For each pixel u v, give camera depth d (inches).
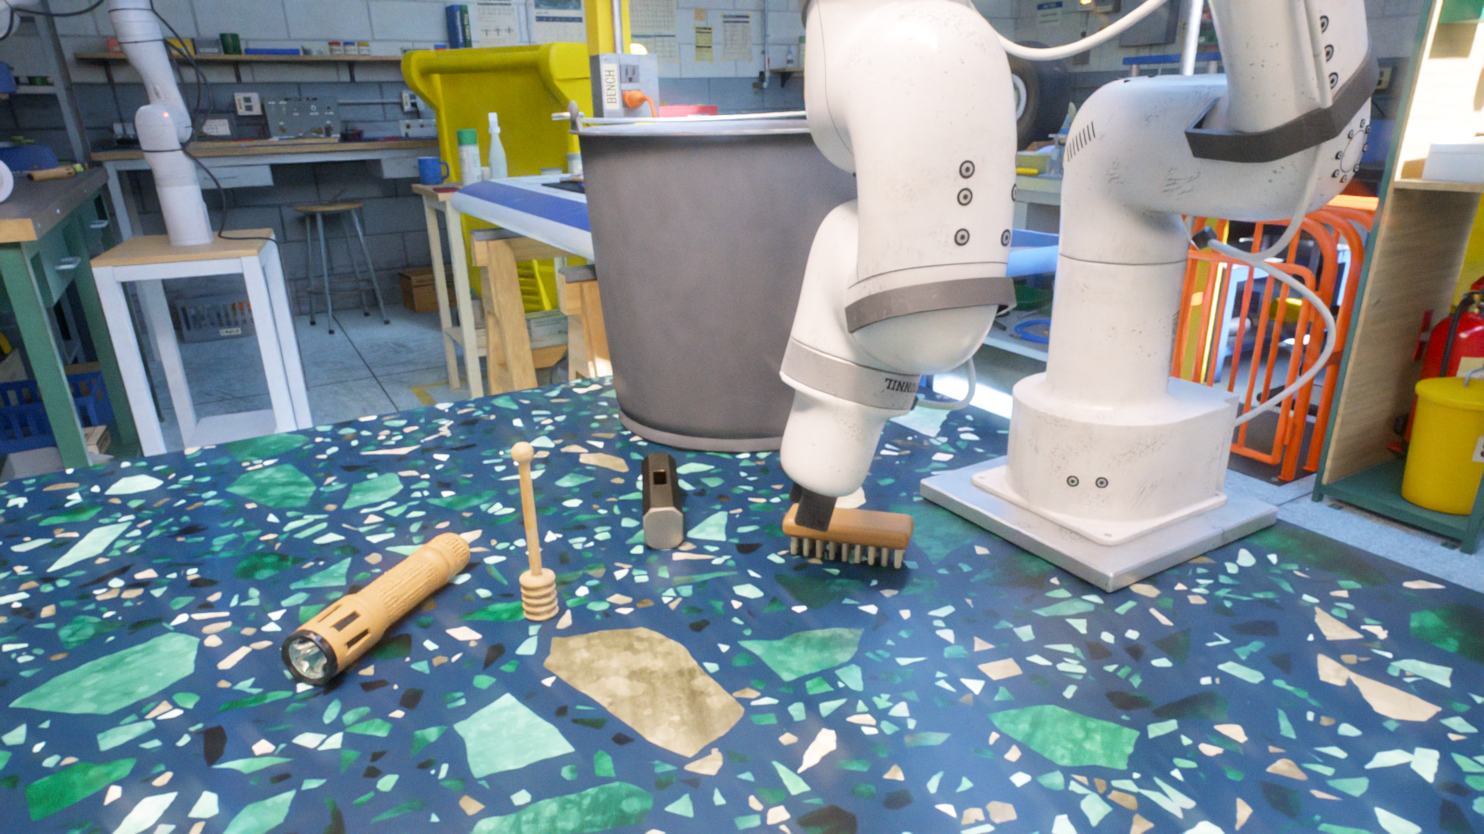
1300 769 16.08
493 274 106.72
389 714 18.07
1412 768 16.06
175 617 21.69
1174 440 23.11
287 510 27.32
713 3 222.38
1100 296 22.71
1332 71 17.00
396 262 203.42
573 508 27.05
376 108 192.24
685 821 15.23
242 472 30.25
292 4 179.39
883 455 30.50
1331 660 19.10
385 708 18.25
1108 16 242.45
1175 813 15.16
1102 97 22.01
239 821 15.44
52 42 162.89
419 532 25.74
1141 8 16.04
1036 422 24.09
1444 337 93.08
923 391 36.93
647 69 60.76
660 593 22.30
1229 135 18.21
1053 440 23.73
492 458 30.98
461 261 123.32
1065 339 23.78
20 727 17.96
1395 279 90.92
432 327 183.25
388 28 188.90
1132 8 232.58
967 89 15.46
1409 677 18.51
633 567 23.57
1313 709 17.62
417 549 22.56
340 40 185.31
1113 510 23.57
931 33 15.35
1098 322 22.93
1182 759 16.38
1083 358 23.45
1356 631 20.10
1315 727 17.12
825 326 18.93
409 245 203.67
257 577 23.45
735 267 28.16
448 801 15.78
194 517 26.99
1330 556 23.31
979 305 16.58
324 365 158.14
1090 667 19.05
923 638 20.22
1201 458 23.98
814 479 19.61
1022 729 17.25
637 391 31.63
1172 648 19.63
